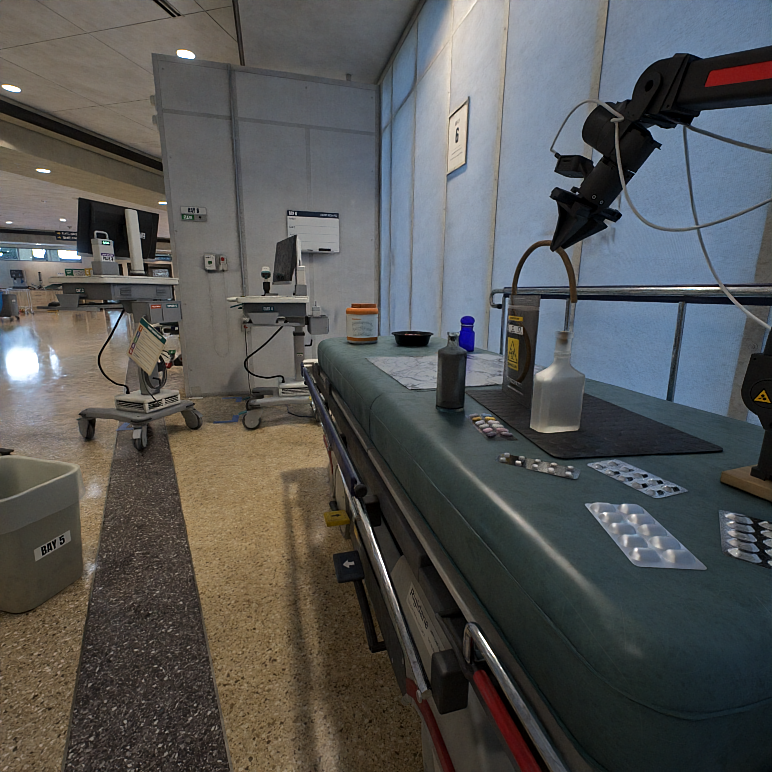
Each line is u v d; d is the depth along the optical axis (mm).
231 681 1029
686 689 262
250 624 1205
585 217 669
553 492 476
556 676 327
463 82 2133
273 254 3667
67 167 6327
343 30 2938
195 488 2026
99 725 923
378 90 3604
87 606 1268
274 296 2902
